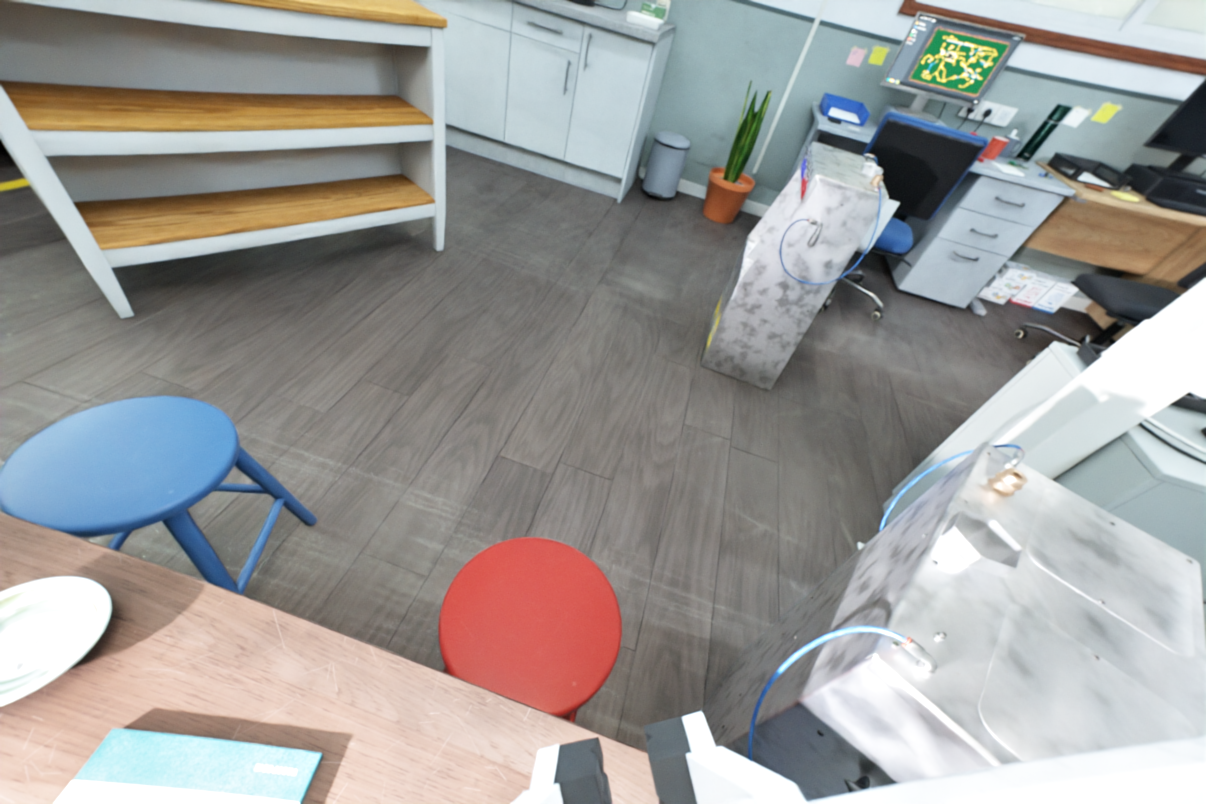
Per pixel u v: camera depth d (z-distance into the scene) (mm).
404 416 1615
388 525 1335
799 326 1888
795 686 595
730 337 2007
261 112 1673
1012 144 2835
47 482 799
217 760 376
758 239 2168
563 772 108
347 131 1788
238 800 363
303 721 407
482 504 1439
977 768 417
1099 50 2678
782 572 1473
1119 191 2718
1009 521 604
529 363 1927
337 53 1874
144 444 876
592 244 2752
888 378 2368
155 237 1603
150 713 395
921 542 592
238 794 365
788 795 85
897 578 565
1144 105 2778
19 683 388
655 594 1344
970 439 1438
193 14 1377
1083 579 560
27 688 377
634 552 1425
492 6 2765
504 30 2825
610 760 428
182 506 821
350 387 1658
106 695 398
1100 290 2519
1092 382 1026
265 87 1790
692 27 3037
